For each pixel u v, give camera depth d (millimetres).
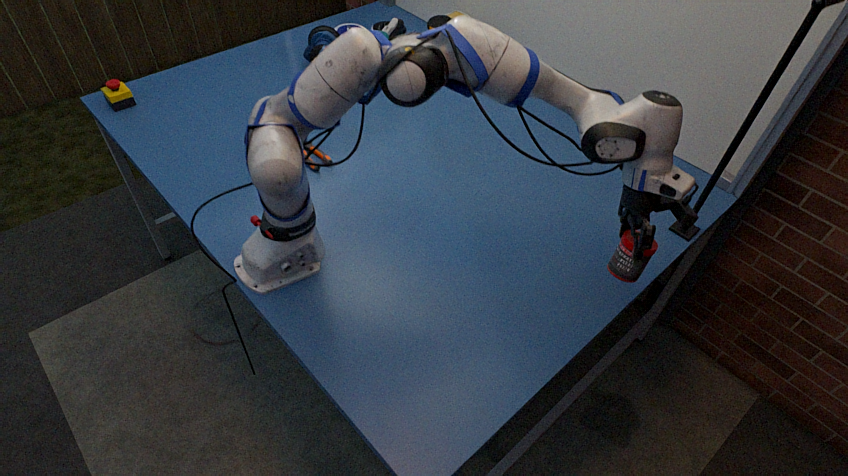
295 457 1781
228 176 1515
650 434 1892
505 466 1580
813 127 1469
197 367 1989
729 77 1449
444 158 1616
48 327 2077
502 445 1840
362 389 1088
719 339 2044
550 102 1070
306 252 1258
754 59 1383
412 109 1788
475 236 1398
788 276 1720
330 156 1597
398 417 1051
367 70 958
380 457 1007
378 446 1010
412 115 1764
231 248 1331
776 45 1332
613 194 1538
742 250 1799
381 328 1191
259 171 991
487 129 1729
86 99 1738
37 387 1909
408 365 1130
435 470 985
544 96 1058
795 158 1540
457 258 1343
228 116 1712
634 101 968
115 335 2066
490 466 1790
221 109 1736
